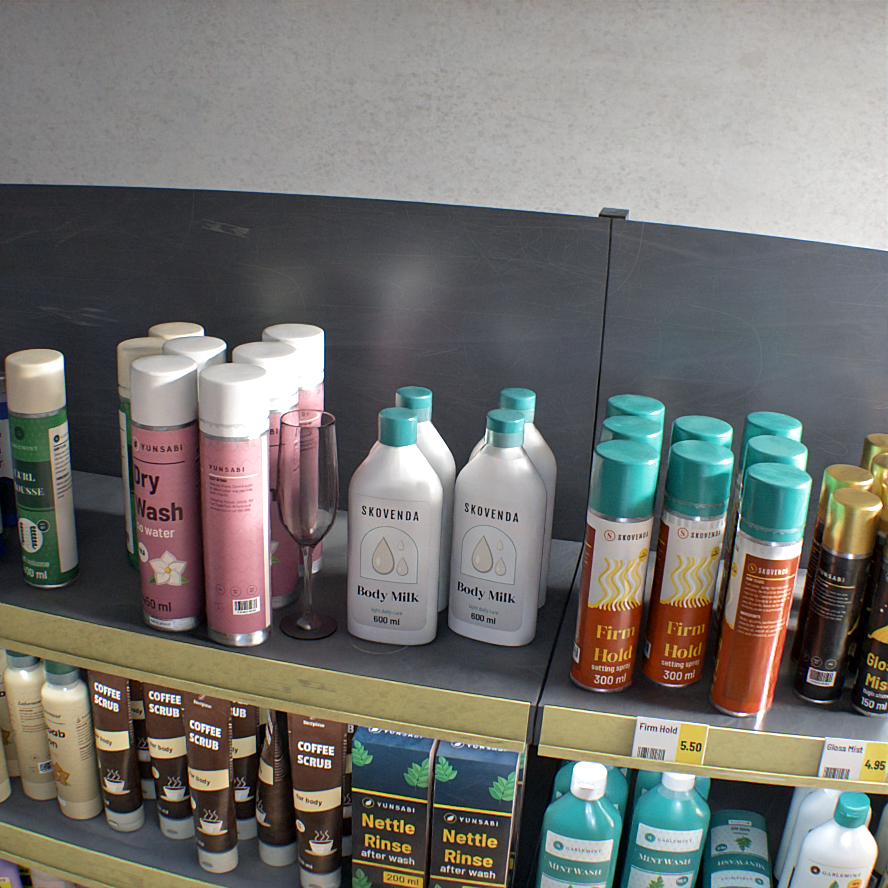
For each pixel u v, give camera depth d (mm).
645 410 1084
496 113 1313
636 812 1082
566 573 1255
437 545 1063
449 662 1061
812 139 1241
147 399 1005
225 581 1041
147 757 1260
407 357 1314
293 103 1361
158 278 1352
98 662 1070
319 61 1338
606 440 1031
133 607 1122
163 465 1024
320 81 1345
